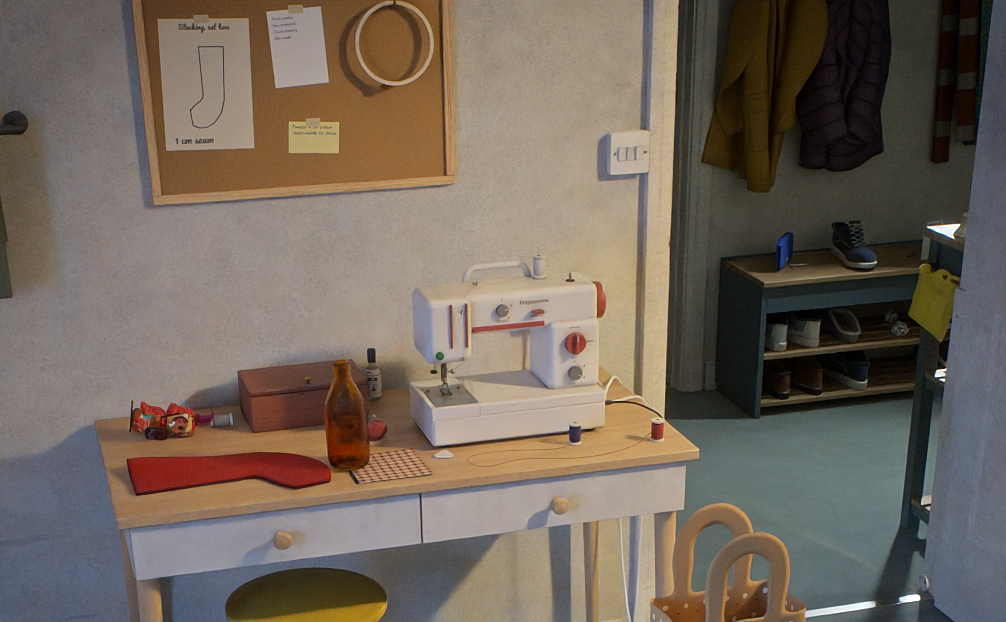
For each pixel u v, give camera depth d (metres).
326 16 3.107
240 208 3.223
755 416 5.451
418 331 3.107
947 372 3.993
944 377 4.348
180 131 3.120
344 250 3.320
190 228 3.212
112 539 3.443
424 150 3.271
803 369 5.509
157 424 3.174
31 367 3.240
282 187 3.218
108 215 3.157
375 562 3.644
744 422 5.427
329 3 3.098
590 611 3.777
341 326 3.387
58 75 3.023
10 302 3.174
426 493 2.996
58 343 3.235
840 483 4.924
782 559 1.987
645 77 3.345
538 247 3.436
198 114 3.116
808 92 5.248
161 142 3.119
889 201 5.645
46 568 3.429
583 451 3.105
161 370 3.318
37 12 2.968
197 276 3.257
